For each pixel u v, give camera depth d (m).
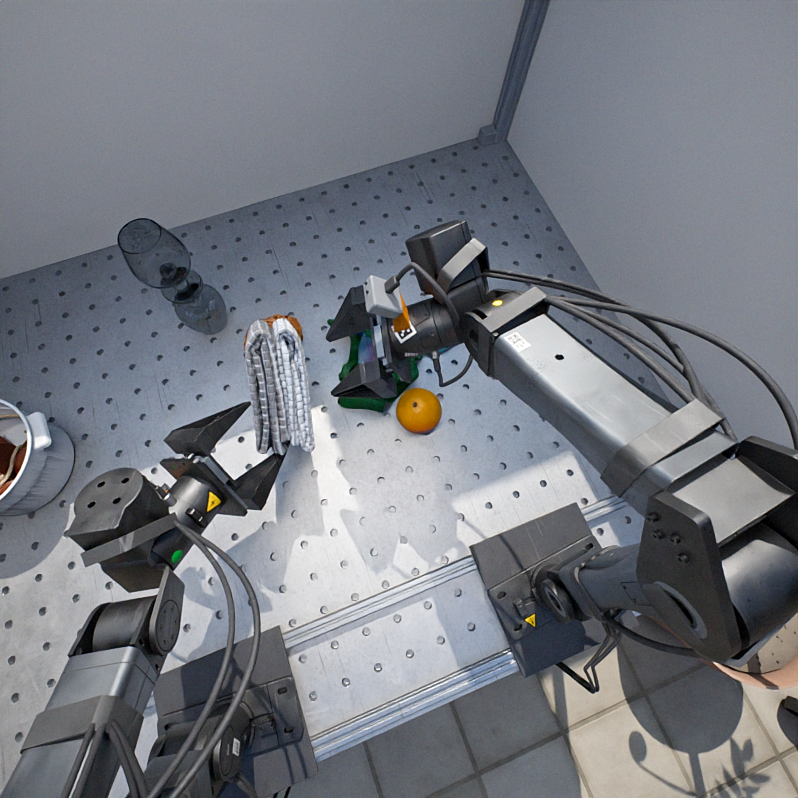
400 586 0.615
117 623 0.358
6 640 0.611
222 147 0.723
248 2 0.554
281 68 0.643
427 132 0.852
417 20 0.651
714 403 0.278
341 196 0.863
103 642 0.351
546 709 1.303
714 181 0.525
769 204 0.476
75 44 0.530
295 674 0.598
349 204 0.857
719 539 0.222
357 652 0.606
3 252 0.753
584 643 0.587
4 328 0.769
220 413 0.521
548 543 0.628
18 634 0.614
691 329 0.296
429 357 0.751
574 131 0.717
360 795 1.236
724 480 0.243
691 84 0.511
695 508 0.216
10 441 0.700
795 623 1.092
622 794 1.237
